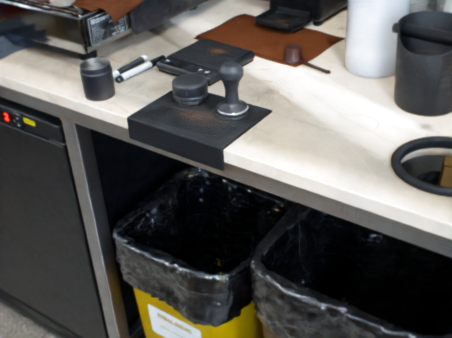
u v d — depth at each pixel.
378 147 1.000
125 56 1.362
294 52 1.272
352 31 1.188
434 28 1.101
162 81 1.246
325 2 1.436
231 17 1.539
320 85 1.198
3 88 1.346
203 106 1.134
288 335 1.163
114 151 1.456
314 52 1.322
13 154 1.462
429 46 1.119
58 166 1.369
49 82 1.266
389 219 0.902
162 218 1.520
